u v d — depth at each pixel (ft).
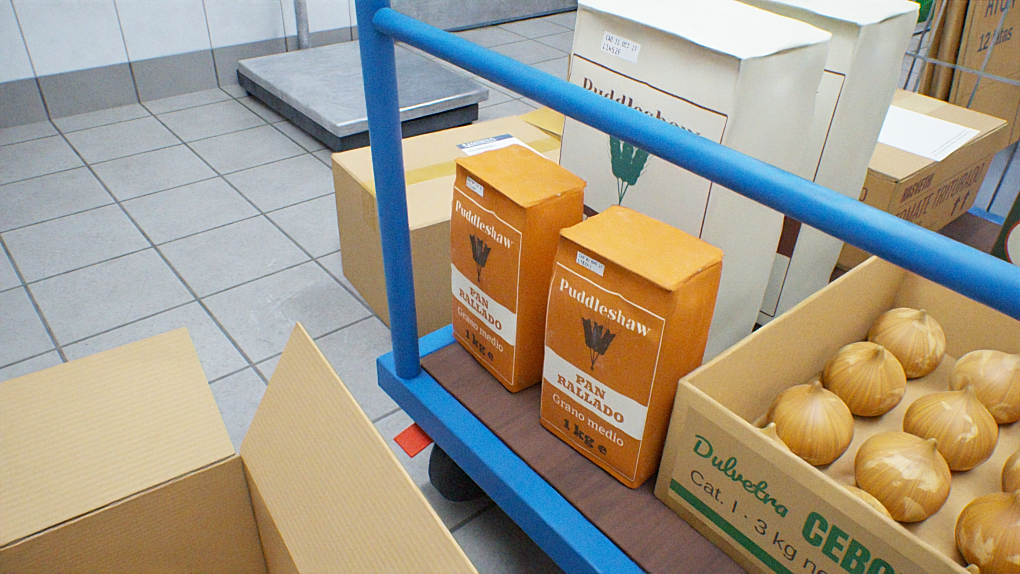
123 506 2.015
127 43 5.761
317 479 1.847
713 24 1.977
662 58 2.006
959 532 1.881
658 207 2.148
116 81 5.832
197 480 2.116
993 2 3.745
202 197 4.746
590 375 1.999
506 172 2.161
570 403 2.116
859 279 2.351
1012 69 4.220
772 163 2.072
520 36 8.071
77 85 5.667
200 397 2.196
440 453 2.623
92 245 4.220
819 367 2.497
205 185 4.883
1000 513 1.808
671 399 1.958
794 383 2.399
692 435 1.864
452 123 5.716
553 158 3.753
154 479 2.050
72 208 4.556
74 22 5.466
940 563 1.441
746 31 1.947
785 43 1.905
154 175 4.969
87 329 3.596
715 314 2.295
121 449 2.060
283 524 1.920
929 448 1.927
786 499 1.693
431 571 1.507
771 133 2.004
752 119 1.925
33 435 2.007
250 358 3.474
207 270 4.063
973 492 2.111
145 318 3.688
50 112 5.631
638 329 1.816
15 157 5.099
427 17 7.725
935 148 3.065
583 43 2.228
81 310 3.718
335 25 6.820
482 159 2.221
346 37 6.946
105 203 4.626
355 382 3.370
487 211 2.166
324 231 4.463
